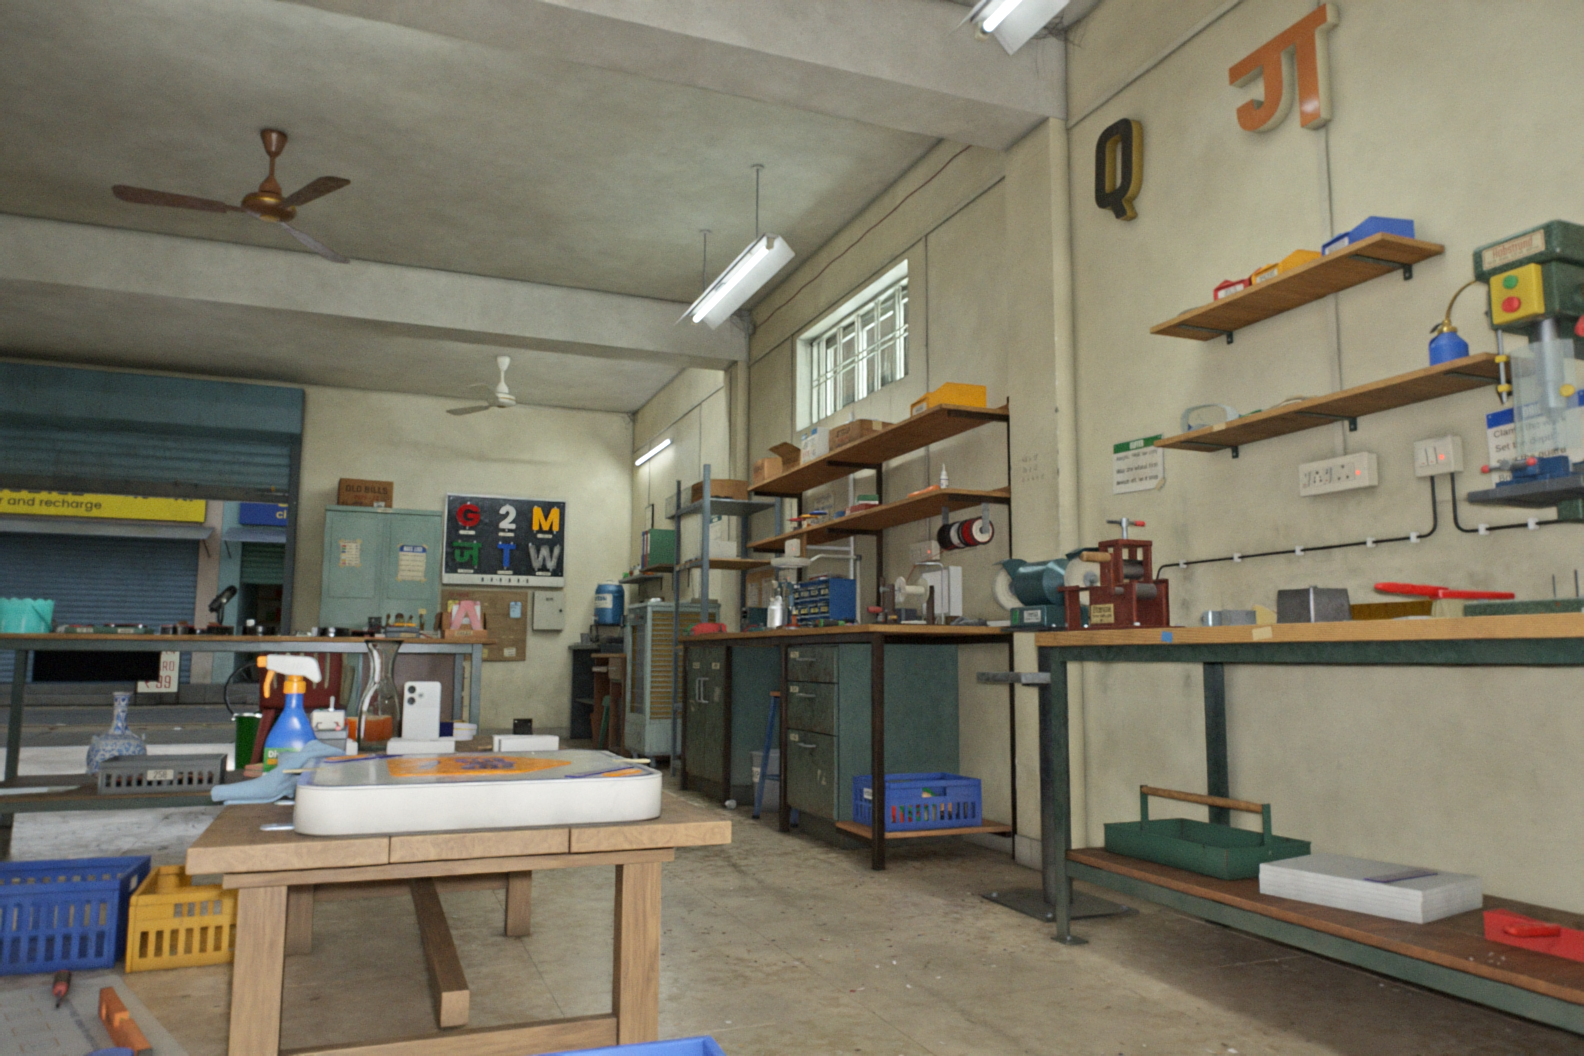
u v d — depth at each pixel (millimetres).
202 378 8920
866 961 2592
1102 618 2685
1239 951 2698
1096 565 3135
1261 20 3088
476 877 2799
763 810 5125
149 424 8513
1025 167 4050
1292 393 2918
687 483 8423
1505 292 1922
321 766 1589
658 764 7407
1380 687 2620
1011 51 3267
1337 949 2015
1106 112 3737
